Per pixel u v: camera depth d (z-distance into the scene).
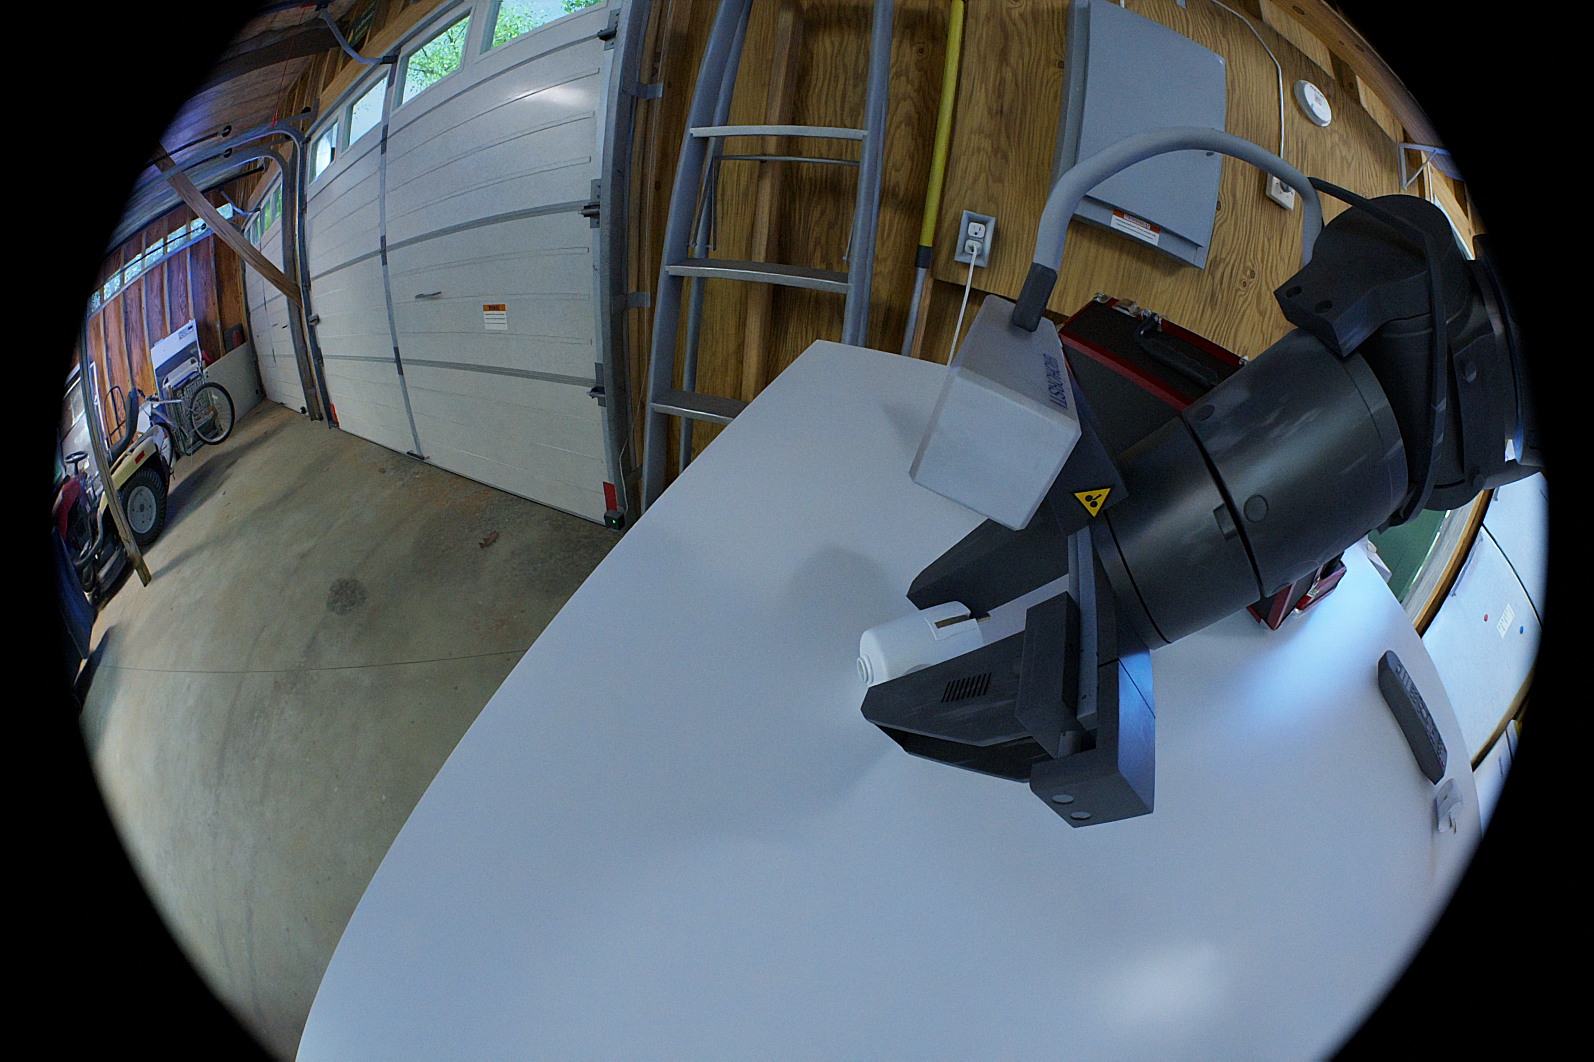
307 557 1.203
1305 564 0.066
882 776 0.154
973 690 0.119
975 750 0.128
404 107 0.804
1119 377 0.266
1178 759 0.154
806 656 0.197
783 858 0.126
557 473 1.544
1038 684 0.092
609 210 0.920
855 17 0.653
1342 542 0.057
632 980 0.086
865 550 0.260
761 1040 0.076
